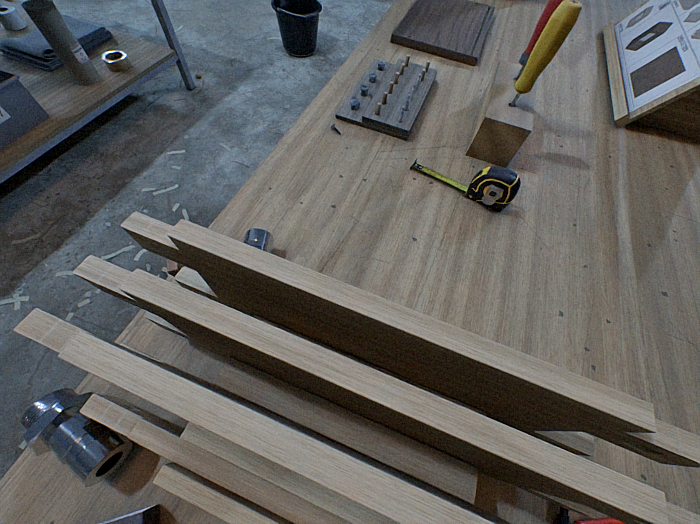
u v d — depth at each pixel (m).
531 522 0.257
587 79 0.656
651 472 0.284
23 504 0.237
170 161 1.485
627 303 0.376
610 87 0.624
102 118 1.601
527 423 0.226
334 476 0.130
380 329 0.178
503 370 0.159
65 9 2.141
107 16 2.139
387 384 0.151
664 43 0.590
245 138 1.614
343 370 0.153
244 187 0.420
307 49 2.031
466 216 0.427
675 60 0.544
